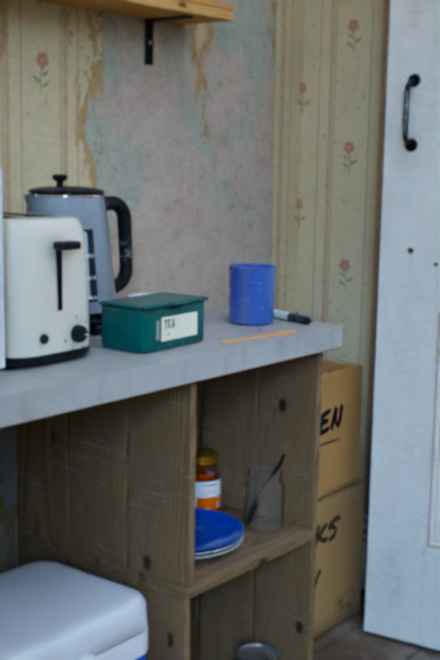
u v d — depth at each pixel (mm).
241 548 1765
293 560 1891
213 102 2187
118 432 1648
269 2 2297
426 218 2049
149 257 2088
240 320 1773
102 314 1533
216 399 1963
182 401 1558
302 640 1899
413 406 2113
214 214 2231
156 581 1634
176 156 2116
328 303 2452
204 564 1693
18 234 1351
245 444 1933
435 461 2106
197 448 2006
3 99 1762
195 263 2201
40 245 1371
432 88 2011
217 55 2180
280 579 1915
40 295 1376
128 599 1580
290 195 2440
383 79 2297
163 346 1531
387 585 2193
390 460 2154
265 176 2357
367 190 2354
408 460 2133
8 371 1366
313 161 2434
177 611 1608
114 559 1686
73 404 1320
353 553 2290
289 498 1885
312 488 1852
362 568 2450
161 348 1528
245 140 2285
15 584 1627
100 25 1914
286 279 2466
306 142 2440
